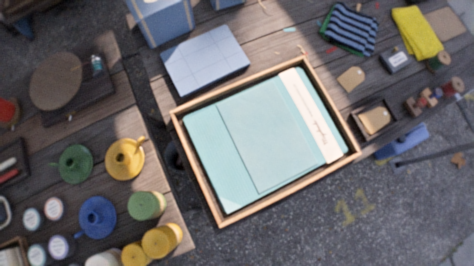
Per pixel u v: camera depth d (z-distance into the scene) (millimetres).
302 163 598
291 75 657
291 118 627
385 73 692
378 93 673
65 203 608
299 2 747
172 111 612
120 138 663
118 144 649
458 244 1310
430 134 1493
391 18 749
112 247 591
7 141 651
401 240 1320
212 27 713
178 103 650
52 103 617
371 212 1361
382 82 684
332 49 704
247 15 727
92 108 684
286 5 742
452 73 705
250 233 1323
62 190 622
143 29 603
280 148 607
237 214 578
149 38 645
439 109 669
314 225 1340
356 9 749
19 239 553
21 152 622
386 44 719
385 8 760
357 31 706
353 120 642
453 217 1355
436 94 618
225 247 1301
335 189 1392
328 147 611
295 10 738
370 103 645
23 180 623
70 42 1603
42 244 554
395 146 1225
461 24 760
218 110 627
